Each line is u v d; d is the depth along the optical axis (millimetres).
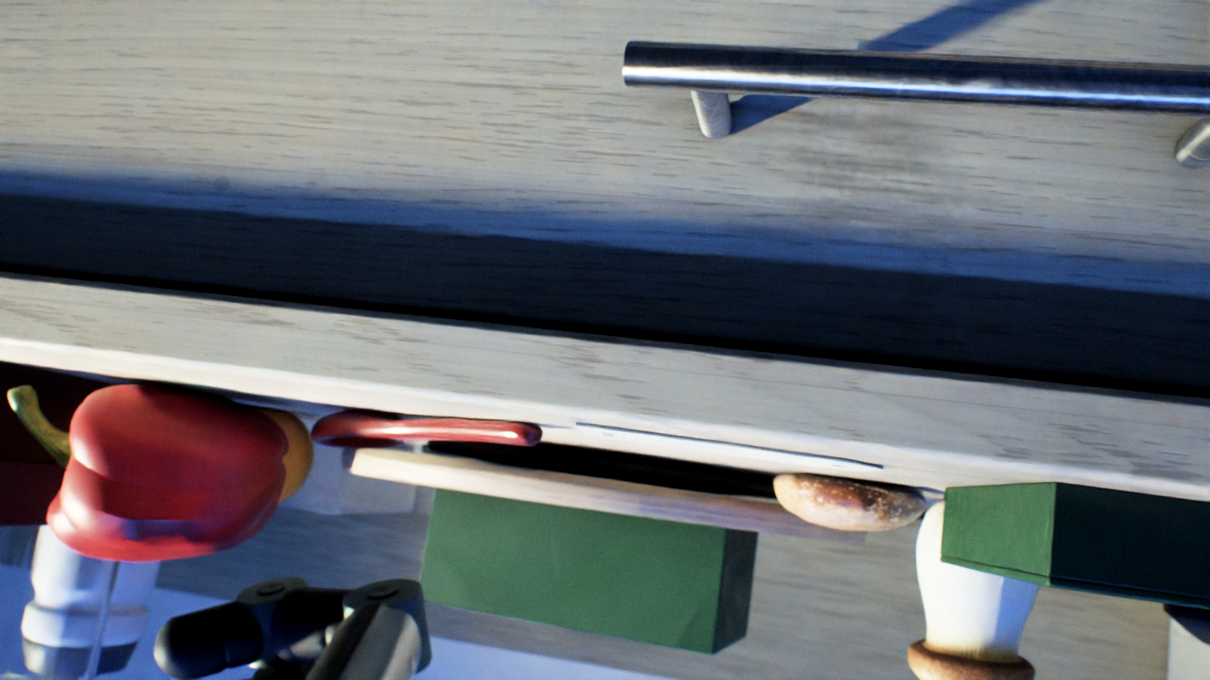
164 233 319
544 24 308
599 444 411
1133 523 260
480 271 296
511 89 306
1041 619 803
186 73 329
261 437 403
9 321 309
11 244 329
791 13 293
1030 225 269
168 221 319
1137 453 242
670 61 250
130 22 337
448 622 893
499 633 883
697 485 495
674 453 399
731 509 440
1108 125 270
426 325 283
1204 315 256
